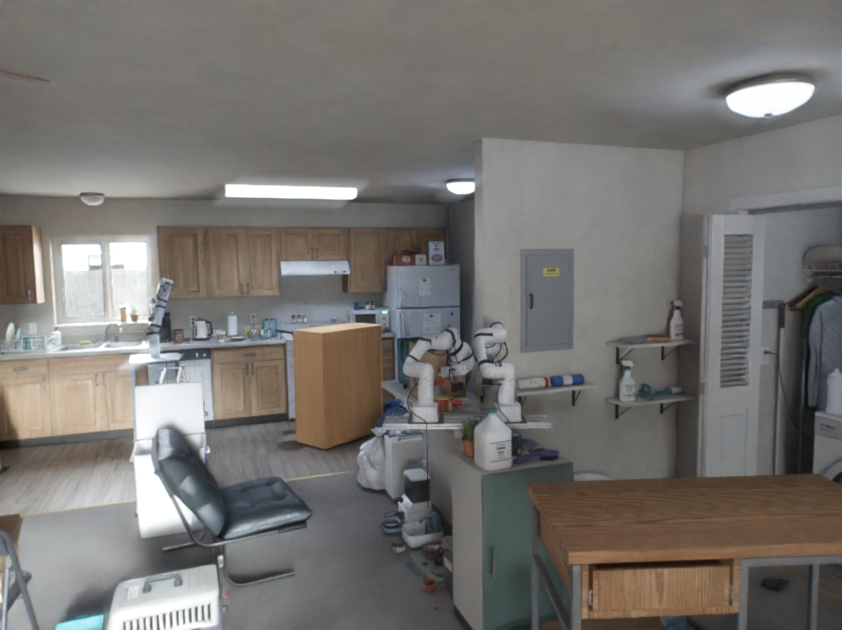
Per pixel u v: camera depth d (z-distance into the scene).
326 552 3.630
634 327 3.881
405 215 7.467
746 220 3.405
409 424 2.968
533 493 1.989
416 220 7.521
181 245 6.298
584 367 3.772
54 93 2.406
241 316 6.883
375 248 7.024
